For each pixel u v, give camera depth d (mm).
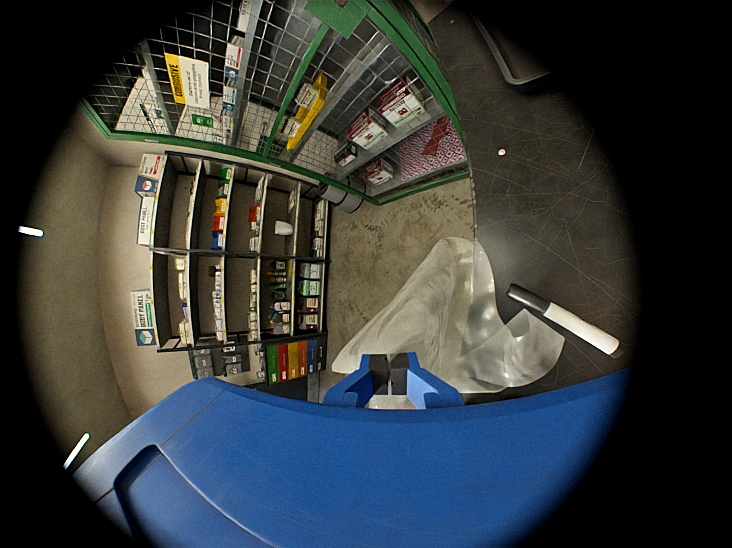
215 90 433
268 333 2070
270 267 2024
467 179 735
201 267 1568
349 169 884
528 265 127
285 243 2045
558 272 99
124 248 1065
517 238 134
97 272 910
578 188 69
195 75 249
